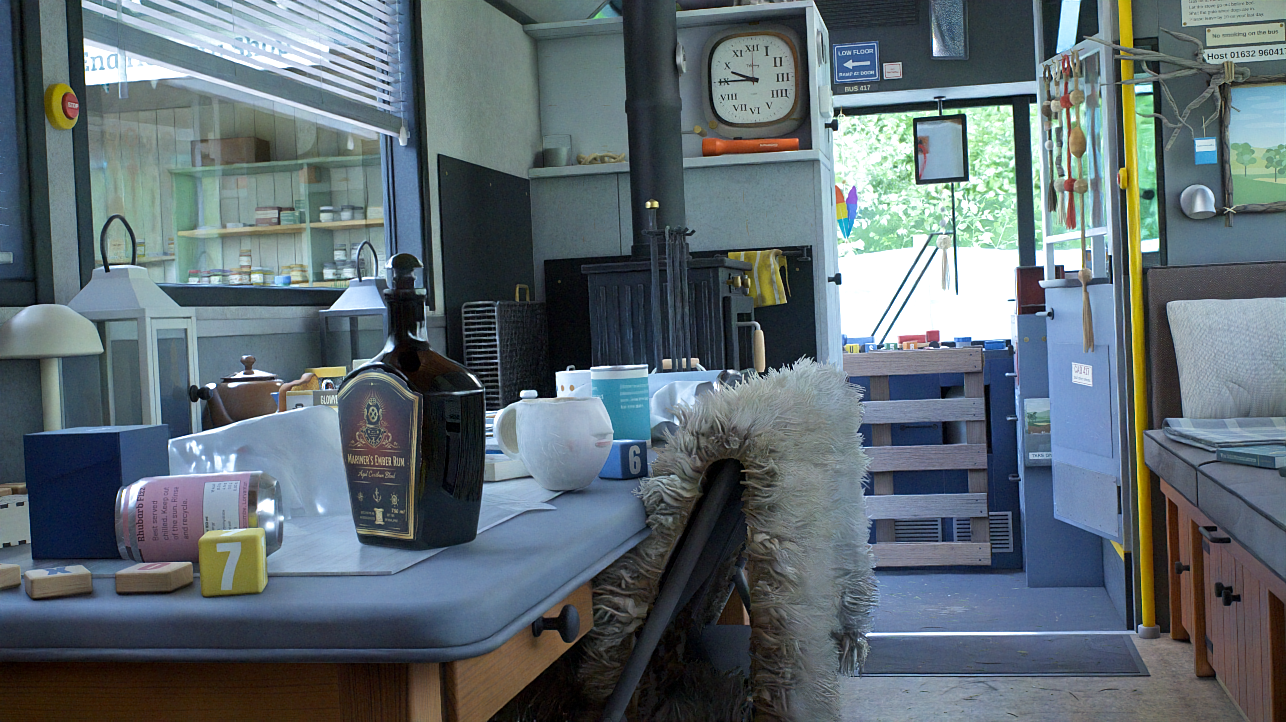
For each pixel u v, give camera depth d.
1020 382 4.884
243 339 2.368
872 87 5.212
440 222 3.301
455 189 3.388
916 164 5.415
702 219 3.930
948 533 5.301
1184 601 3.944
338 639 0.953
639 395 1.993
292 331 2.535
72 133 1.925
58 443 1.189
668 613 1.475
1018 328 4.880
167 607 0.983
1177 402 4.028
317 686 1.021
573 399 1.576
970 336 5.365
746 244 3.909
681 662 1.750
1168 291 4.023
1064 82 4.423
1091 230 4.357
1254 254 4.069
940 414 5.179
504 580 1.029
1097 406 4.369
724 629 2.287
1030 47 5.104
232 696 1.034
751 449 1.422
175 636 0.975
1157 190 4.125
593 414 1.506
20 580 1.086
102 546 1.185
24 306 1.822
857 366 5.230
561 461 1.497
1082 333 4.474
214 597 1.005
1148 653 3.916
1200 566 3.606
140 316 1.790
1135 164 4.062
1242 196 4.059
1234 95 4.055
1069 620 4.369
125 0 2.110
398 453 1.148
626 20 3.514
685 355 3.402
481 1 3.658
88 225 1.948
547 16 4.162
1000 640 4.129
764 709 1.470
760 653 1.457
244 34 2.496
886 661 3.948
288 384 1.860
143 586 1.028
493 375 3.609
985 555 5.165
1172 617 4.020
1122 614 4.304
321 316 2.605
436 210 3.279
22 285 1.814
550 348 4.008
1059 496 4.746
